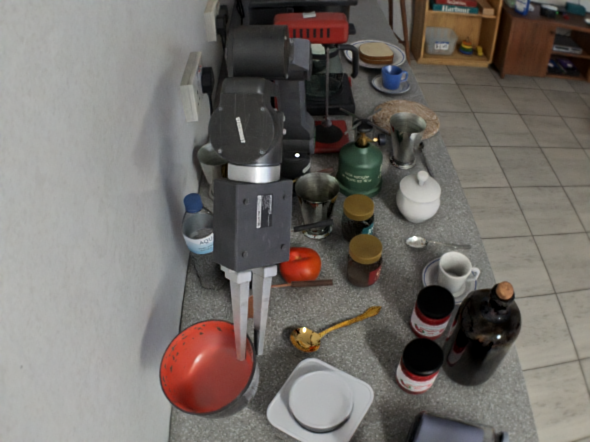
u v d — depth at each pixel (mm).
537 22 2810
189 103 948
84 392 424
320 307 873
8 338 300
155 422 649
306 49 682
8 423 279
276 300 887
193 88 928
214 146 423
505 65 3082
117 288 550
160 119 775
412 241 968
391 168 1132
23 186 338
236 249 485
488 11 2966
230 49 455
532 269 2023
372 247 856
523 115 2880
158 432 657
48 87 377
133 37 616
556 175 2468
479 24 3283
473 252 948
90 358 450
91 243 479
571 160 2562
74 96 434
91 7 459
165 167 807
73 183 437
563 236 2151
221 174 1005
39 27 348
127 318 578
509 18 2865
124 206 591
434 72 3239
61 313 395
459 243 966
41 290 361
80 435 398
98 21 484
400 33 3388
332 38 980
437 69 3272
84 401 420
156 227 740
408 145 1075
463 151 2614
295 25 959
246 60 458
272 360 801
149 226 702
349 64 1488
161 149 782
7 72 305
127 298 584
